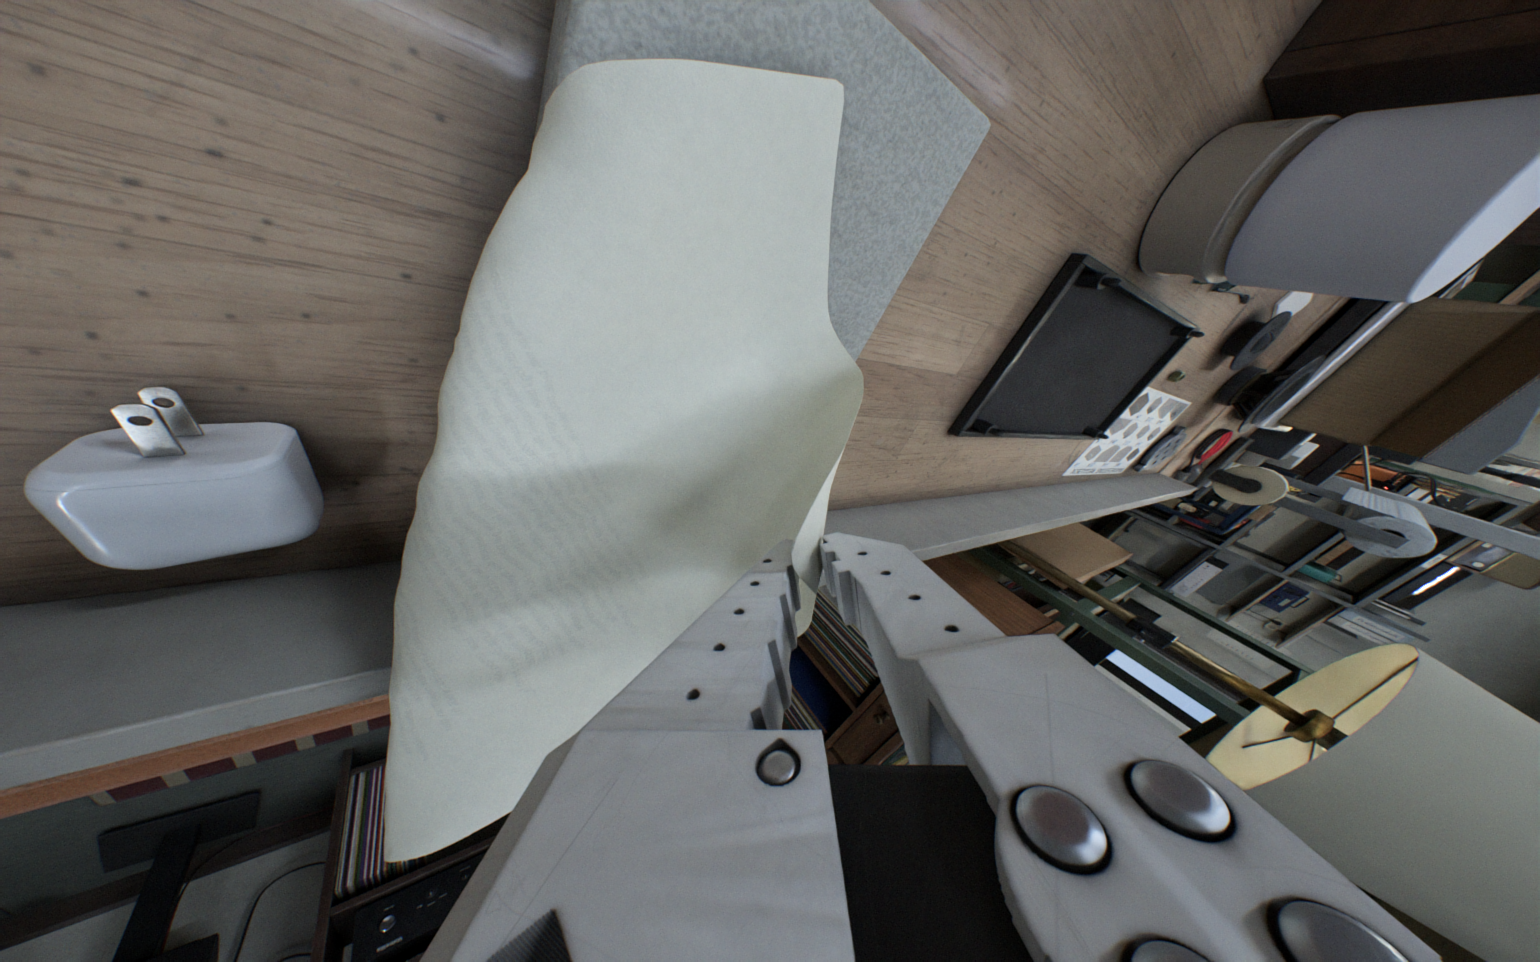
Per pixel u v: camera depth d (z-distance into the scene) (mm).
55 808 1002
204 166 95
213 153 95
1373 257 214
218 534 112
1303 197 221
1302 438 948
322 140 101
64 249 93
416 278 124
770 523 156
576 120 88
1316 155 218
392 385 138
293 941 1212
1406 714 478
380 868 1134
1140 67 198
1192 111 233
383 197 111
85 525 98
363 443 144
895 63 126
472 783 116
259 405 125
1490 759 448
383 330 128
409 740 115
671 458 155
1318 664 3468
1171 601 1257
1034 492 479
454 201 118
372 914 1065
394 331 129
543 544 126
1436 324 624
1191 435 721
